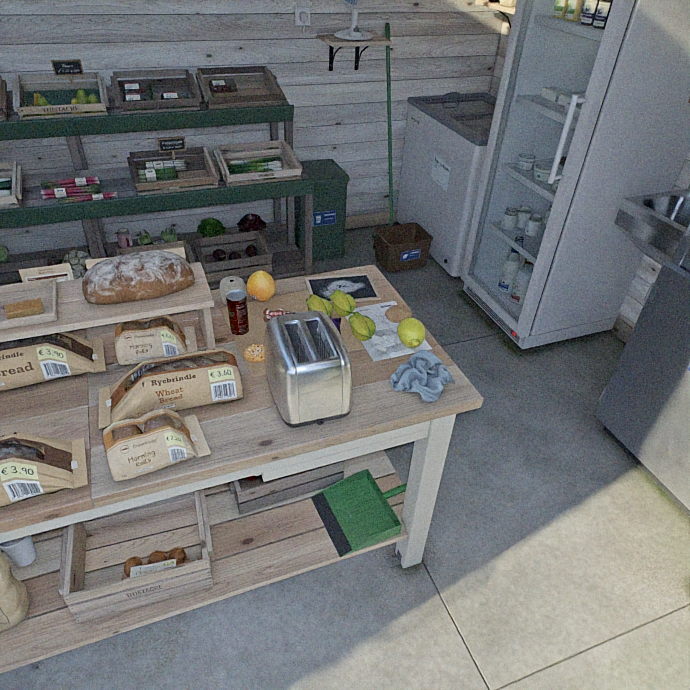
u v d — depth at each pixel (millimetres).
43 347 1328
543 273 2548
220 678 1609
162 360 1304
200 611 1757
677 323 1911
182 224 3448
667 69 2110
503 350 2875
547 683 1636
